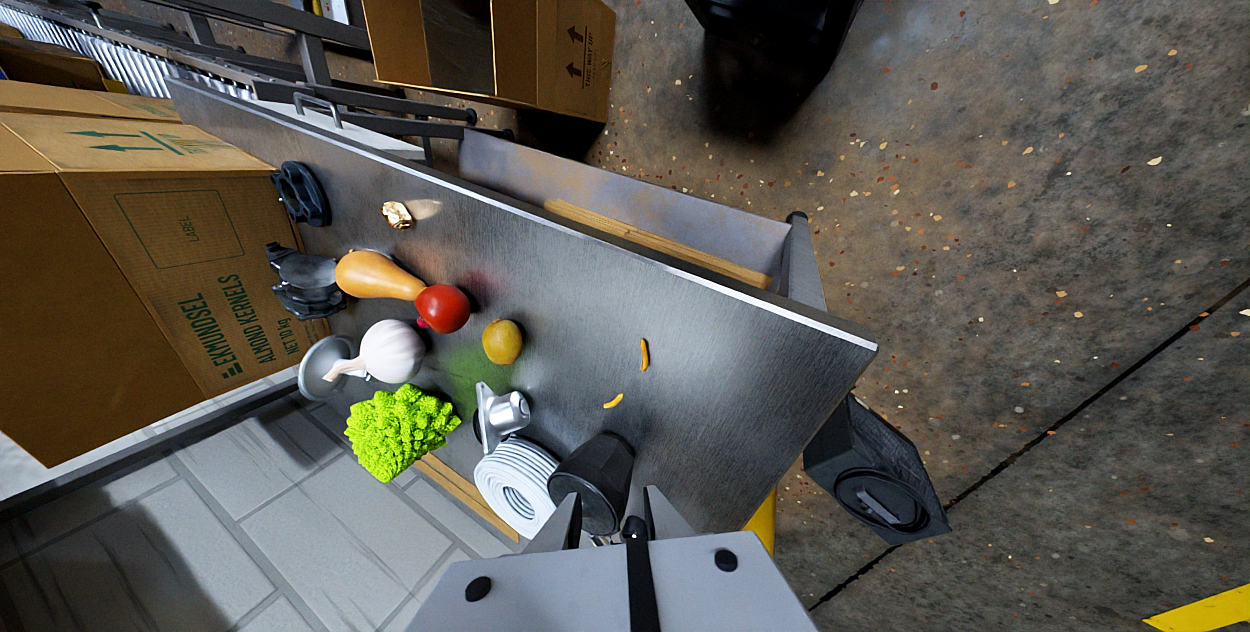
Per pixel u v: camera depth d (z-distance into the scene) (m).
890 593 1.262
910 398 0.960
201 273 0.478
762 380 0.273
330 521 0.693
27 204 0.345
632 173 1.075
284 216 0.533
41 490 0.604
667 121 0.965
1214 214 0.605
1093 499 0.856
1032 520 0.940
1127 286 0.687
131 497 0.659
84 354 0.414
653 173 1.044
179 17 1.965
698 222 0.821
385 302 0.519
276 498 0.709
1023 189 0.699
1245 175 0.575
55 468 0.674
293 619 0.564
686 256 0.809
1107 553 0.889
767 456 0.301
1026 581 1.014
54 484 0.615
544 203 0.945
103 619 0.522
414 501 0.760
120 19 1.792
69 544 0.586
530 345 0.395
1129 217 0.650
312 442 0.824
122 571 0.571
